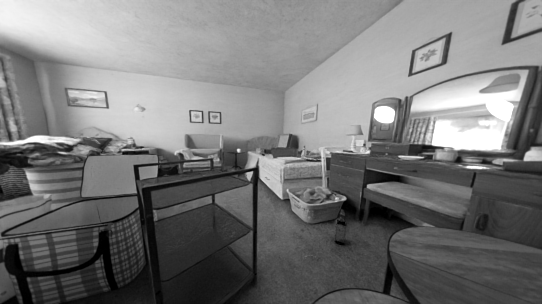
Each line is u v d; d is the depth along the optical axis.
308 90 2.439
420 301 0.305
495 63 0.782
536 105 0.629
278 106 3.348
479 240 0.497
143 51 1.855
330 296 0.381
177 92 2.694
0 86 1.677
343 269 0.722
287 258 0.786
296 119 2.854
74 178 0.854
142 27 1.459
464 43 0.879
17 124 1.839
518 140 0.684
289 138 2.642
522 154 0.673
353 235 0.984
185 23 1.404
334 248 0.863
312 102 2.343
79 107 2.314
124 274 0.619
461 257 0.423
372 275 0.691
